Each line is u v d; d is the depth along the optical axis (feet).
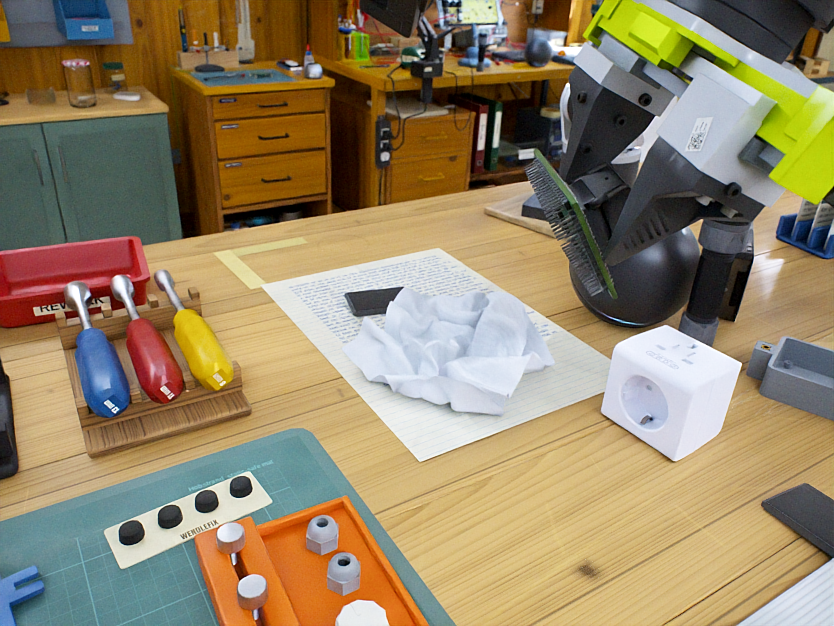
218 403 1.628
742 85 0.832
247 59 9.010
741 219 0.912
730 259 1.799
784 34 0.902
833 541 1.318
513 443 1.585
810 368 1.890
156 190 8.414
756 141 0.825
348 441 1.567
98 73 8.718
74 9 8.219
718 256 1.794
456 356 1.802
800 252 2.672
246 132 8.005
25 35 8.112
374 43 9.823
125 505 1.357
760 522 1.397
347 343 1.934
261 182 8.368
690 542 1.343
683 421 1.485
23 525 1.301
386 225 2.741
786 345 1.905
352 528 1.312
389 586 1.199
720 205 0.939
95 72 8.694
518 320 1.863
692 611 1.203
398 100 9.304
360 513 1.365
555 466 1.521
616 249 1.028
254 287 2.213
